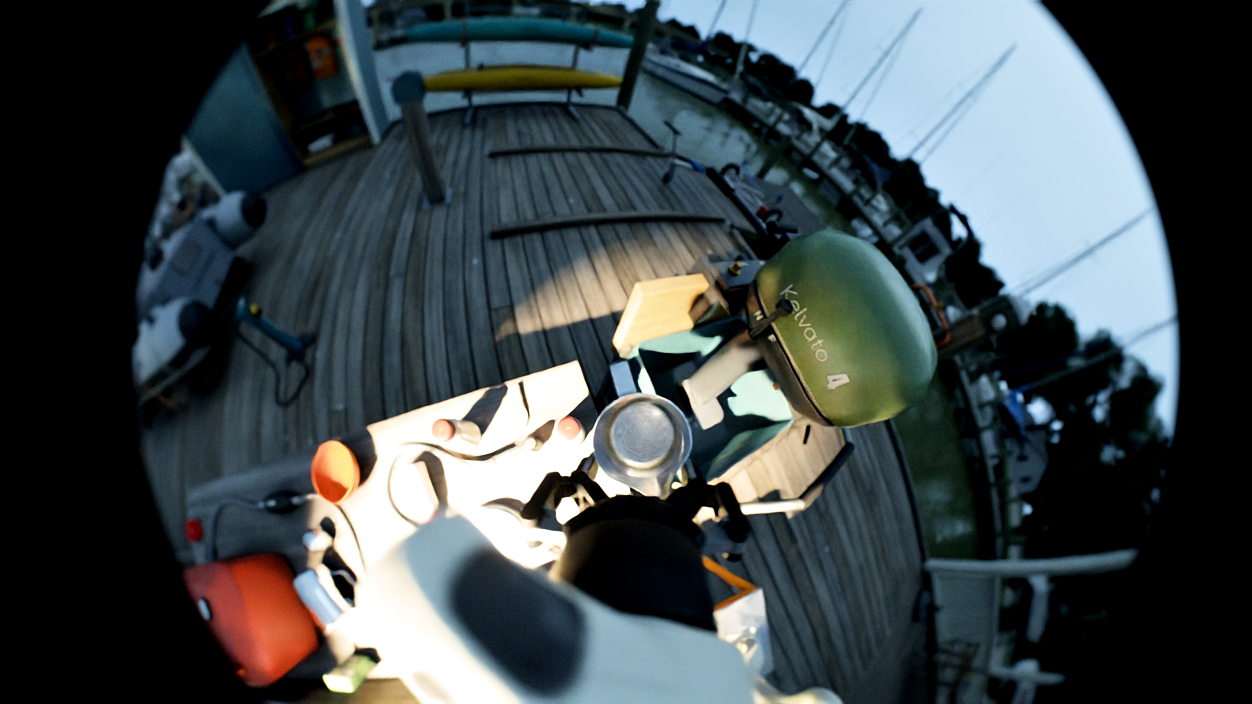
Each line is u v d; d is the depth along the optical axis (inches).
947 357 59.88
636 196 83.83
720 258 83.49
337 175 44.08
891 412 10.42
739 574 44.16
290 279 28.87
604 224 72.23
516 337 50.40
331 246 37.67
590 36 62.54
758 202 117.04
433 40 34.92
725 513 5.41
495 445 16.00
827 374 12.70
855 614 45.04
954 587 44.21
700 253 80.74
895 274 10.57
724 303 21.02
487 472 15.04
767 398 34.47
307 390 26.33
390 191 51.30
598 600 2.20
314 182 38.31
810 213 198.64
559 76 76.79
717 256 83.25
